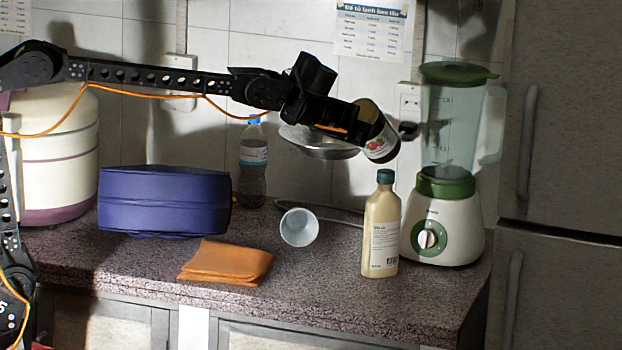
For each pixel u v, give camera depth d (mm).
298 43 3306
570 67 2469
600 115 2473
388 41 3247
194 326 2949
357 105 2782
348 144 3169
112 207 2914
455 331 2772
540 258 2576
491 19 3170
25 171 3067
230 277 2920
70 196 3126
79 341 3047
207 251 3025
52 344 3057
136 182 2898
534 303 2602
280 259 3059
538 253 2575
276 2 3295
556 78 2482
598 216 2522
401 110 3243
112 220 2916
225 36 3350
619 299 2552
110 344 3028
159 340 2983
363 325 2823
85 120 3110
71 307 3020
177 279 2932
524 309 2612
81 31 3447
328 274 2996
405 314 2827
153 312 2970
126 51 3429
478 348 3112
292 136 3139
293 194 3410
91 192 3184
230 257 3010
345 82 3301
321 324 2846
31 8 3467
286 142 3380
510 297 2563
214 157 3440
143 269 2971
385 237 2962
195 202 2904
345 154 3060
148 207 2896
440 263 3034
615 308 2558
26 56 2597
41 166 3071
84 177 3145
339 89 3309
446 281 2992
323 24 3278
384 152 2884
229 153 3427
